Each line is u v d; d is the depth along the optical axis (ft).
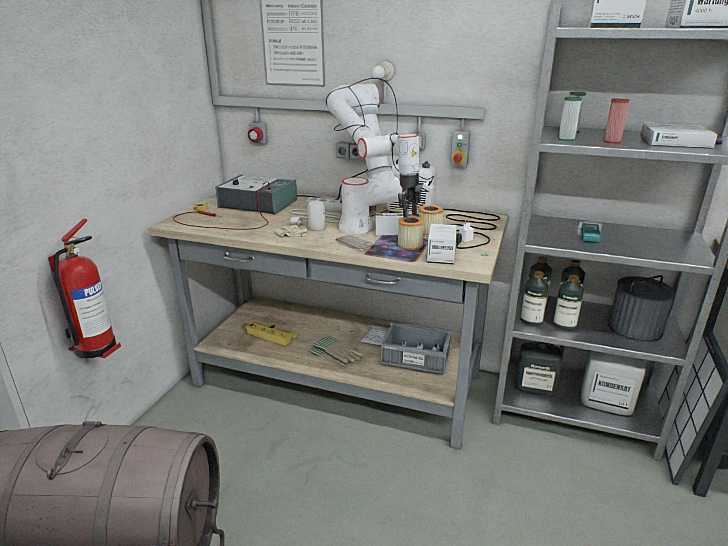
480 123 7.754
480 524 6.580
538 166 7.737
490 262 6.550
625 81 6.937
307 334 9.073
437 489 7.074
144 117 7.533
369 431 8.077
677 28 5.531
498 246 7.023
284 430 8.096
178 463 4.256
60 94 6.202
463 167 8.104
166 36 7.716
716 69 6.566
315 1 7.791
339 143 8.465
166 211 8.269
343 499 6.925
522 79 7.329
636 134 6.829
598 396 7.829
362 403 8.672
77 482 4.093
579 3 6.748
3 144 5.640
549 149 6.306
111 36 6.779
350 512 6.741
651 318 7.057
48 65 6.003
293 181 8.605
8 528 3.991
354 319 9.532
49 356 6.586
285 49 8.238
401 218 6.958
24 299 6.142
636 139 6.536
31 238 6.114
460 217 8.066
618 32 5.599
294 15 7.975
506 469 7.391
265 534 6.450
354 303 9.816
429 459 7.560
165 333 8.680
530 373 8.136
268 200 8.108
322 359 8.399
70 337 6.776
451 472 7.341
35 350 6.382
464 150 7.830
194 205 8.389
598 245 6.880
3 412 6.335
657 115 6.977
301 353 8.551
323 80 8.245
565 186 7.729
